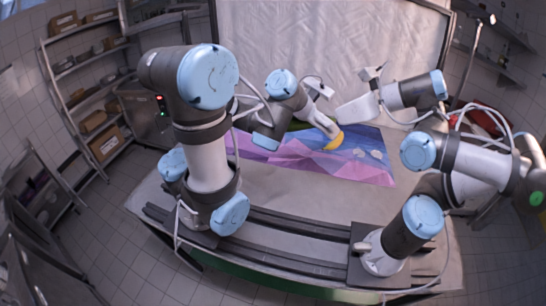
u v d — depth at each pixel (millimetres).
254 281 910
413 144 233
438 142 213
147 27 1260
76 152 1423
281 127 368
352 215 537
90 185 1673
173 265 1141
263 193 614
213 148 246
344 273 371
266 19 773
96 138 1611
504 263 715
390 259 313
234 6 758
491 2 464
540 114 406
